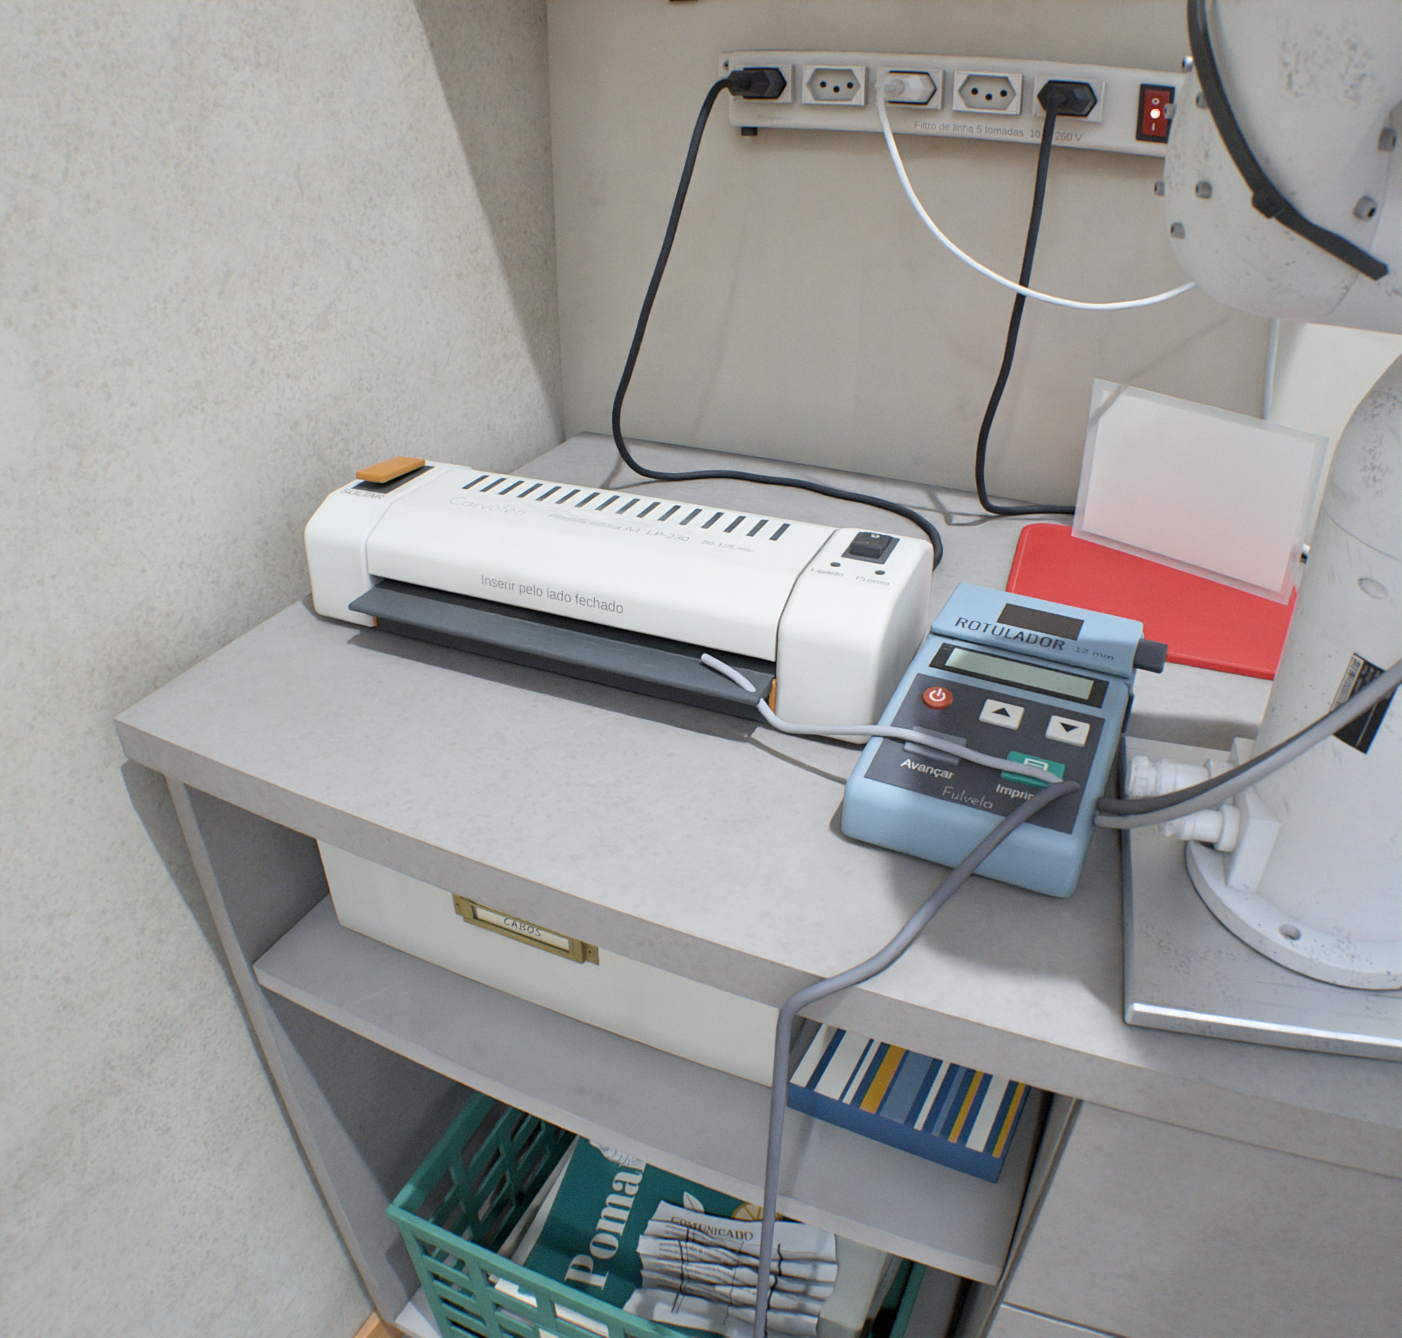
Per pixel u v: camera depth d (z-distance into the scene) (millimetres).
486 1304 753
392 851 453
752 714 512
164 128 484
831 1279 807
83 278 465
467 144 711
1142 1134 346
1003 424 756
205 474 570
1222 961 356
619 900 409
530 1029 589
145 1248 611
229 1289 696
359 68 597
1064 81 605
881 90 582
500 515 567
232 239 546
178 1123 630
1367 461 302
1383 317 264
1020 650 484
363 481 613
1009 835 399
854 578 495
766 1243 457
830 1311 788
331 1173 739
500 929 577
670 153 768
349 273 639
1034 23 620
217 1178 672
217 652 579
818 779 478
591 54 755
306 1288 789
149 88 468
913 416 783
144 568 543
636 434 894
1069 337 706
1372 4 174
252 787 482
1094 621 504
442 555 553
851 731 452
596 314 858
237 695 539
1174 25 583
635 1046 579
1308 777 341
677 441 880
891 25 659
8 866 489
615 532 546
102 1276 575
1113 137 609
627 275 830
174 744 499
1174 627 591
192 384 546
